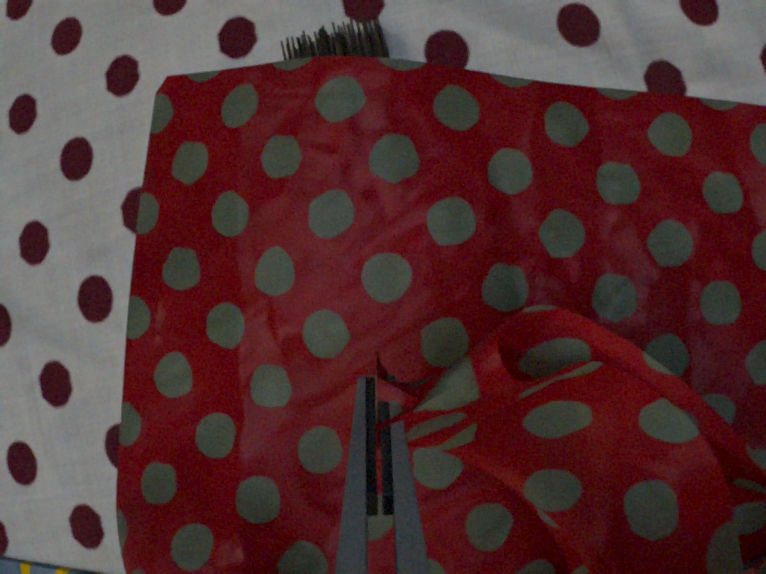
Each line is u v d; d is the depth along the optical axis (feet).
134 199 0.753
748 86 0.671
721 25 0.679
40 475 0.744
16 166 0.780
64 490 0.739
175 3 0.767
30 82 0.787
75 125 0.772
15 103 0.788
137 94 0.763
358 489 0.343
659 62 0.686
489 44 0.712
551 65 0.702
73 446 0.741
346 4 0.737
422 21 0.724
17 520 0.745
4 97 0.792
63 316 0.754
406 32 0.725
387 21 0.729
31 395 0.753
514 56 0.708
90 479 0.735
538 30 0.706
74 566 0.731
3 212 0.777
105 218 0.756
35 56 0.790
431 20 0.723
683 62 0.683
